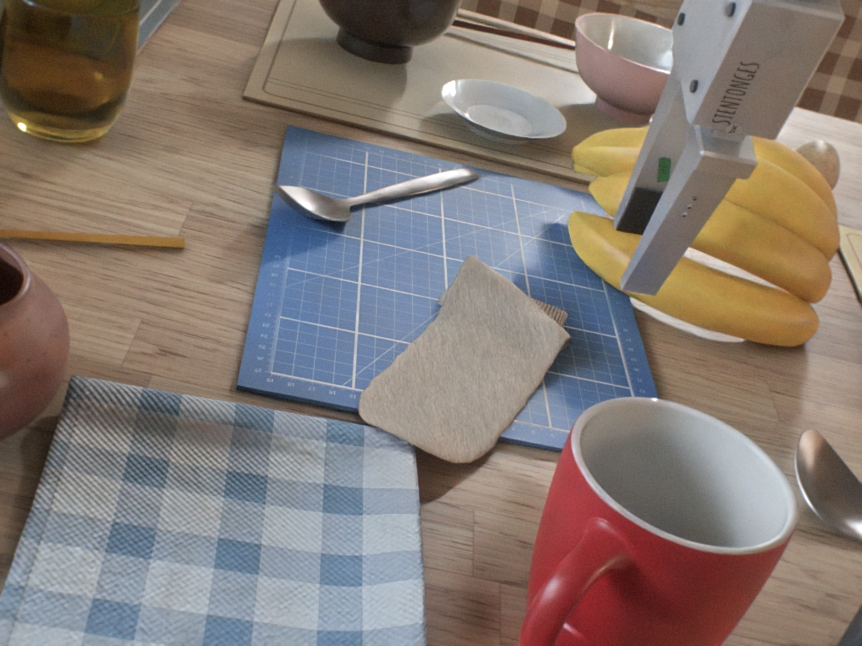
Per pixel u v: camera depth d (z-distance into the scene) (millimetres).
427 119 907
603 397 659
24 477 507
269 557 496
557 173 887
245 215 731
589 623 466
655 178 660
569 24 2144
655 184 663
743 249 725
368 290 689
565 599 430
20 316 483
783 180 749
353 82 930
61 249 652
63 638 436
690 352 730
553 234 805
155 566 477
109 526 487
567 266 773
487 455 598
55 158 731
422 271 722
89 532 482
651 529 436
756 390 712
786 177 750
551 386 655
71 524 482
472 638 496
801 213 749
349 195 778
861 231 939
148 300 634
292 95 882
